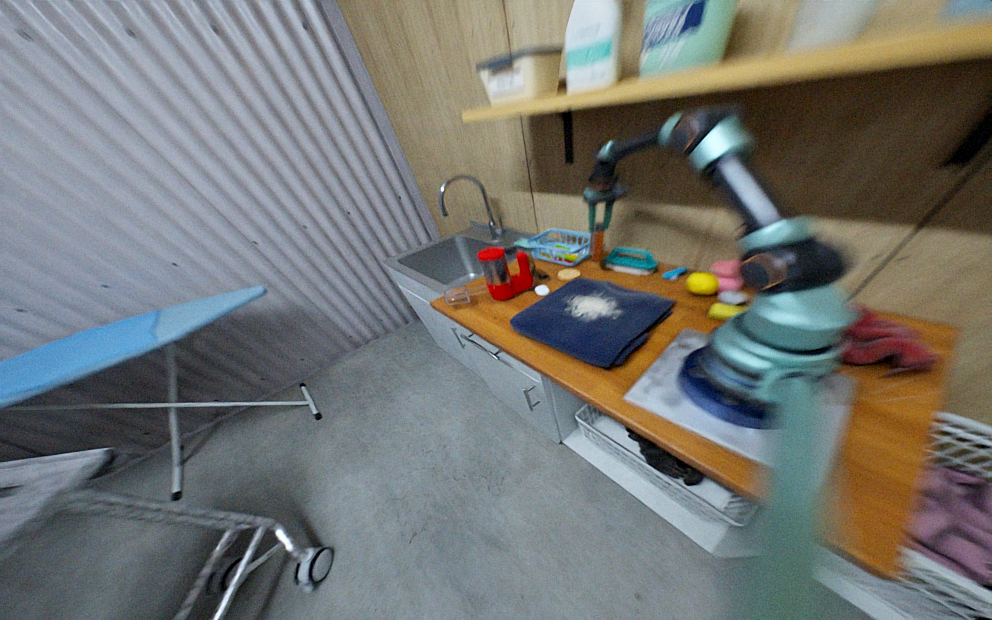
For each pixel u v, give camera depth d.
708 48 0.447
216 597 0.984
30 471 0.602
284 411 1.686
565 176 0.961
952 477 0.654
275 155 1.290
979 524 0.598
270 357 1.703
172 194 1.163
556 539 1.017
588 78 0.588
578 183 0.945
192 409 1.585
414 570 1.003
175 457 1.431
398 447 1.393
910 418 0.446
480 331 0.773
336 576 1.021
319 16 1.165
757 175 0.362
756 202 0.355
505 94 0.717
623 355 0.588
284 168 1.331
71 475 0.579
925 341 0.553
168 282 1.286
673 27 0.437
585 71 0.583
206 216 1.255
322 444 1.468
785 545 0.114
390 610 0.929
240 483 1.359
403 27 1.009
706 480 1.008
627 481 1.043
